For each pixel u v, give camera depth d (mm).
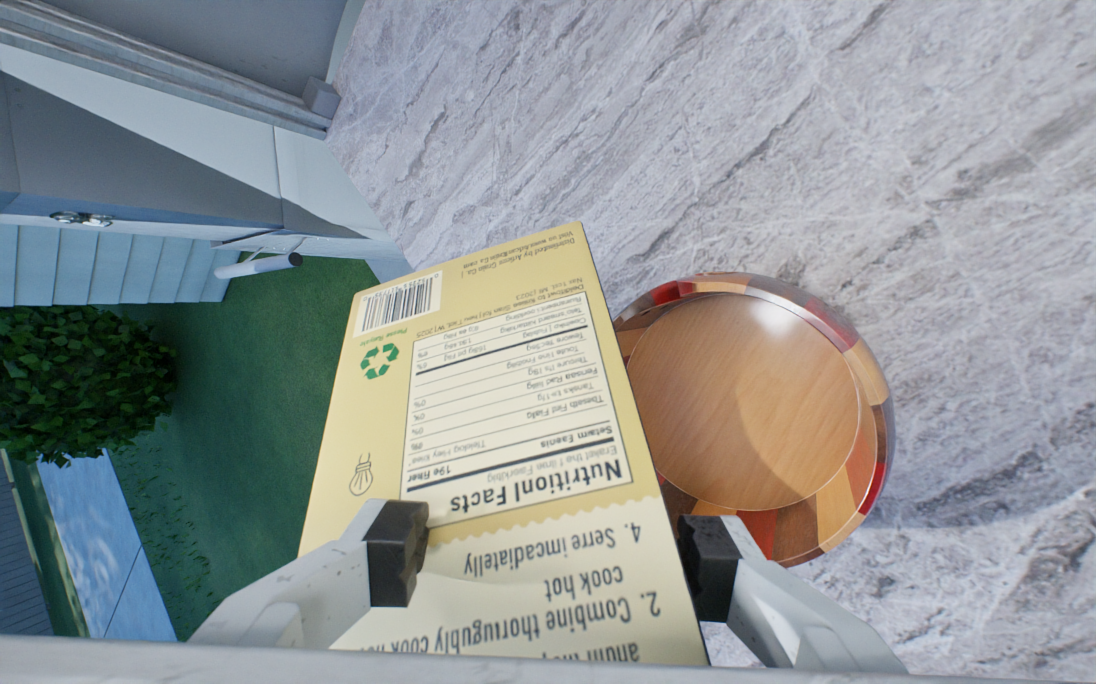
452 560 105
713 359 297
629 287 344
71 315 2614
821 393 265
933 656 265
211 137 711
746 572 90
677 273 323
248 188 758
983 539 247
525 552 102
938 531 258
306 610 81
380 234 984
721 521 104
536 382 129
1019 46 220
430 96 433
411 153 455
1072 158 215
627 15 322
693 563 97
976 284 238
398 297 172
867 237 261
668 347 313
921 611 266
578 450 113
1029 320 229
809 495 274
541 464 113
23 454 2593
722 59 292
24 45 327
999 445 240
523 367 133
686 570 104
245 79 452
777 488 283
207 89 424
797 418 274
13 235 1751
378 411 140
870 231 260
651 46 316
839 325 210
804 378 269
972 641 255
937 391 251
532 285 154
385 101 468
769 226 288
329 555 86
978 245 236
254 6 431
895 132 249
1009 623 245
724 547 95
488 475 115
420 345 151
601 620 90
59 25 331
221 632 68
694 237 314
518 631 93
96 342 2705
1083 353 220
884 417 197
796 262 282
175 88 403
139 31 387
